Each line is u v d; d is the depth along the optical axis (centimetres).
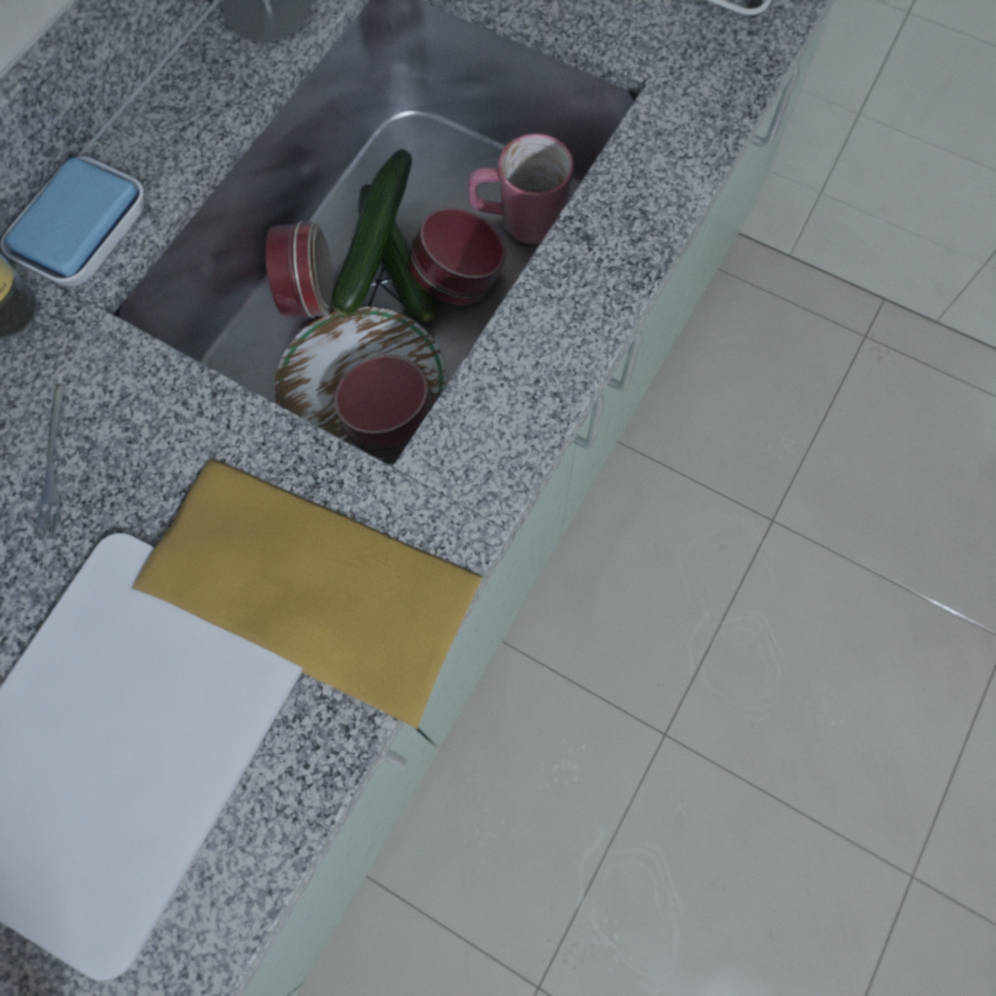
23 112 80.5
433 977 144.2
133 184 84.4
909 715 156.8
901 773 153.5
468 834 151.4
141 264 84.8
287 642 70.1
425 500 75.9
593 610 163.9
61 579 74.1
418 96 110.7
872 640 161.2
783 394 177.9
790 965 144.0
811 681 159.0
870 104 148.2
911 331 182.2
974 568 165.4
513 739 156.4
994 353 180.2
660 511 170.1
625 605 164.1
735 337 182.4
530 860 149.8
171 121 89.9
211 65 92.2
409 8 99.6
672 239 84.3
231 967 64.2
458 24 98.4
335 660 70.5
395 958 145.3
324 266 99.2
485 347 80.7
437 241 98.1
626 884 148.4
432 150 111.1
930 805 151.8
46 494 76.3
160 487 76.7
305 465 77.2
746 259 188.5
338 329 101.4
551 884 148.5
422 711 69.7
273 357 101.8
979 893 147.1
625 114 95.0
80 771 68.0
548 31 93.0
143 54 89.6
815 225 177.4
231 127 89.5
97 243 83.1
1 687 70.1
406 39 103.4
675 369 180.1
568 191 100.2
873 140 153.8
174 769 67.8
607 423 134.2
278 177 98.9
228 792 67.3
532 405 78.7
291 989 123.1
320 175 105.8
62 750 68.5
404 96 110.6
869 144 154.9
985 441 173.8
